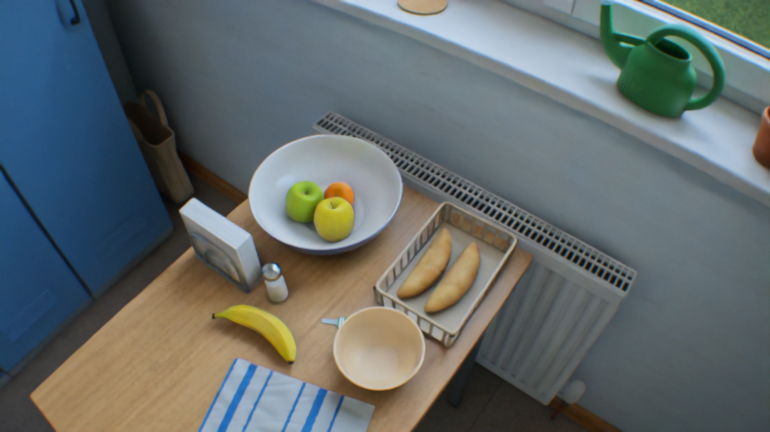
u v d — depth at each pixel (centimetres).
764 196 72.5
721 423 116.6
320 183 109.9
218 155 199.0
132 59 193.8
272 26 128.8
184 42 160.7
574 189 103.1
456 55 95.1
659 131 79.4
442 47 95.9
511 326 130.6
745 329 95.1
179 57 169.1
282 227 101.2
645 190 92.0
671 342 111.6
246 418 81.6
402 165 119.5
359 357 88.0
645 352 119.4
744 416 109.7
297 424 81.2
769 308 88.2
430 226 106.1
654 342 115.3
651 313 110.3
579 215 106.6
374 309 87.6
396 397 84.3
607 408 144.7
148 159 196.6
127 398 83.1
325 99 135.1
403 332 88.2
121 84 203.0
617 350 125.7
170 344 89.7
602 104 83.2
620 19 87.9
